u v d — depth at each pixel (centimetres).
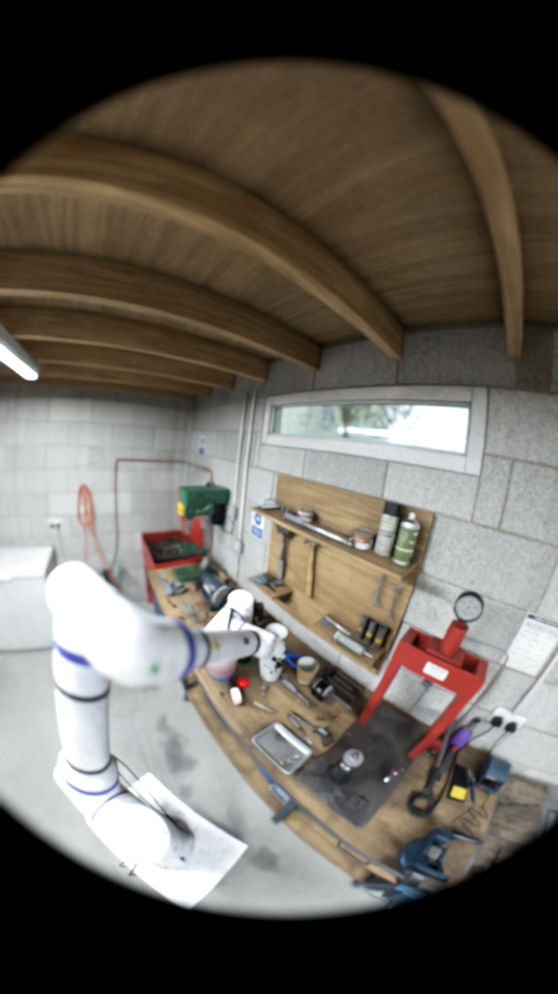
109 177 10.6
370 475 92.5
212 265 52.6
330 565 105.4
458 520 67.0
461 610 49.1
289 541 125.9
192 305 64.2
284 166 19.6
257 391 150.6
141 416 208.5
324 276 45.0
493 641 52.5
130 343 85.4
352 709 75.5
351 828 23.9
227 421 180.9
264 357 135.8
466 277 38.4
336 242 40.7
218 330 74.5
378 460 89.8
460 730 46.1
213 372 159.4
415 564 72.8
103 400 178.8
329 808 32.2
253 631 67.3
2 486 120.7
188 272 55.0
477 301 45.5
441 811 21.9
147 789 26.7
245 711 71.5
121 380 149.6
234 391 173.7
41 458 146.8
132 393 196.6
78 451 171.9
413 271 44.3
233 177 21.9
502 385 53.1
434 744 43.5
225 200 24.6
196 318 66.6
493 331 51.6
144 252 41.7
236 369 126.5
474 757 38.8
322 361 109.1
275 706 76.1
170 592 138.8
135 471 215.7
